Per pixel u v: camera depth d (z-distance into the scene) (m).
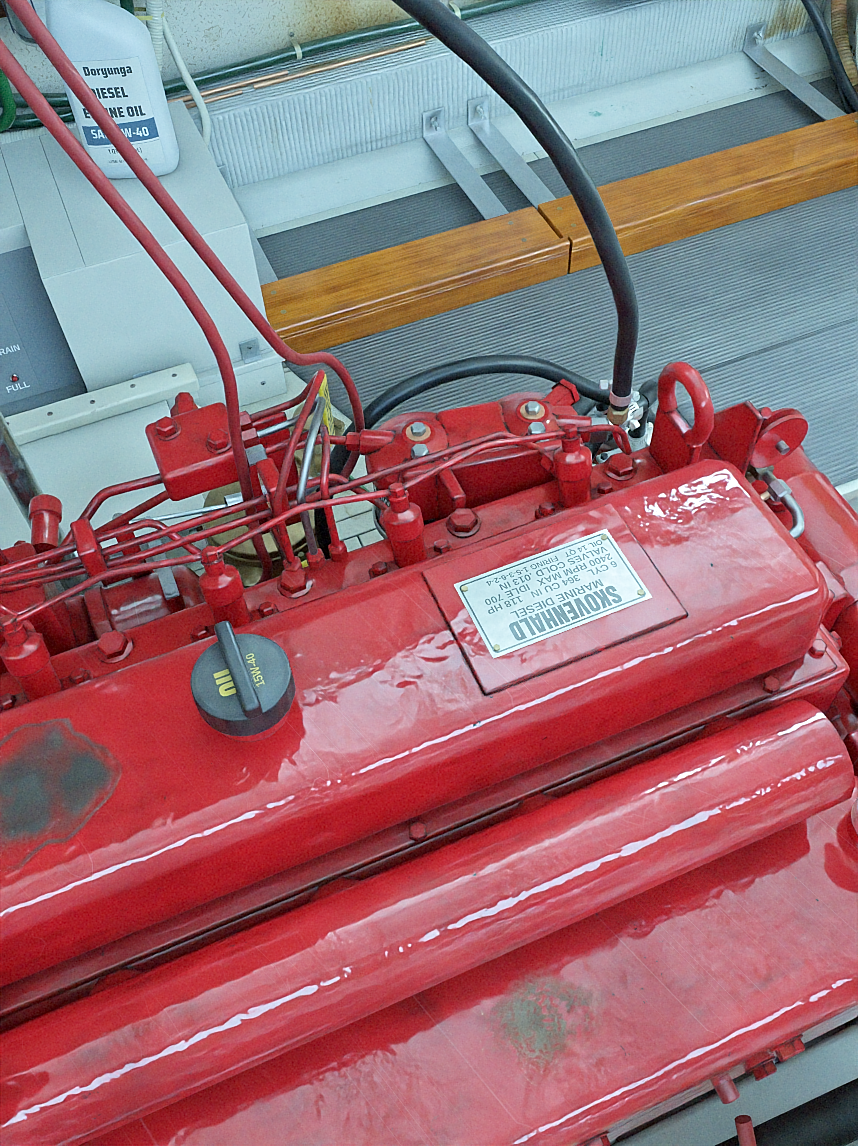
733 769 0.625
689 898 0.668
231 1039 0.555
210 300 1.253
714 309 1.468
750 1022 0.625
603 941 0.654
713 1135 0.888
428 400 1.382
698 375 0.733
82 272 1.157
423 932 0.578
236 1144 0.595
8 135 1.475
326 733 0.602
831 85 1.793
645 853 0.605
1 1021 0.597
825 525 0.896
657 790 0.620
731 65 1.805
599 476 0.820
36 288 1.255
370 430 0.878
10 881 0.557
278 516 0.708
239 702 0.572
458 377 0.957
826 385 1.367
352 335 1.446
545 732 0.630
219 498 1.061
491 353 1.431
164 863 0.570
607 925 0.660
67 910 0.561
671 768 0.631
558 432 0.754
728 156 1.601
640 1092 0.608
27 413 1.249
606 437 0.879
